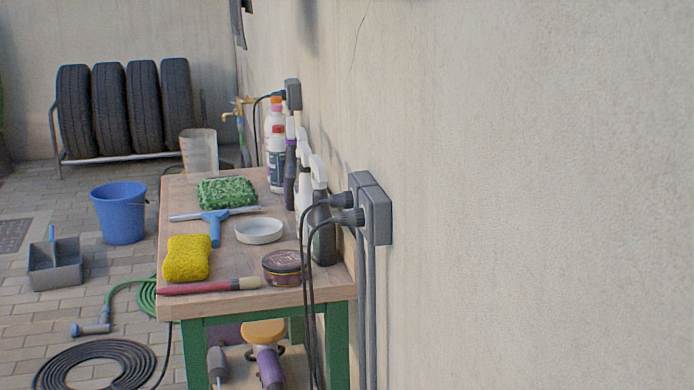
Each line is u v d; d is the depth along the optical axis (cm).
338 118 186.1
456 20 99.3
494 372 97.7
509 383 93.0
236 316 173.0
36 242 378.8
